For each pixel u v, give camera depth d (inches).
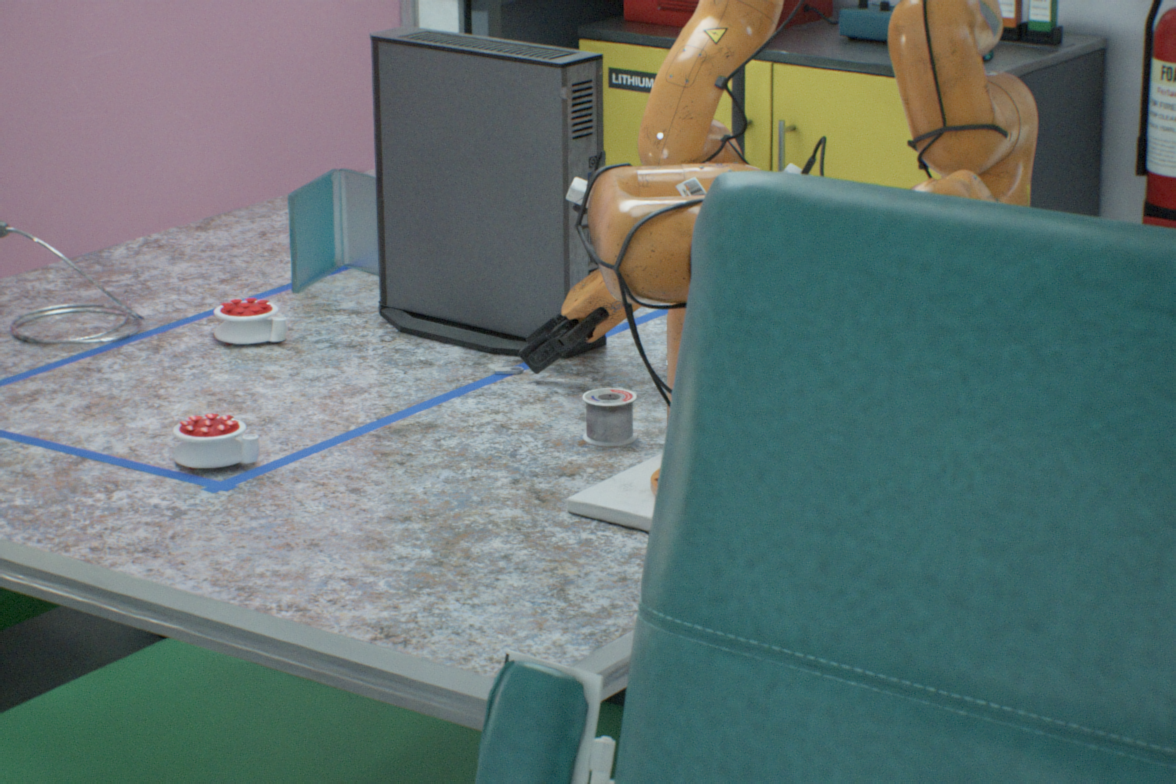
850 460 63.27
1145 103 194.02
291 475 107.75
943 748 61.78
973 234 62.62
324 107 153.24
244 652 96.01
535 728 72.33
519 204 121.41
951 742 61.66
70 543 100.93
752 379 64.84
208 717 137.80
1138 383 59.40
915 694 62.36
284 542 100.78
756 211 65.80
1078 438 60.03
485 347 122.91
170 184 144.46
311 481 107.06
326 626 93.16
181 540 101.09
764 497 64.63
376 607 94.72
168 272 136.69
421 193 125.10
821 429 63.72
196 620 97.05
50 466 109.11
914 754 62.23
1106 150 201.70
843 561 63.34
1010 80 115.48
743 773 64.86
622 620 93.35
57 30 136.14
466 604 94.88
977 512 61.41
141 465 109.05
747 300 65.13
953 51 111.38
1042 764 60.42
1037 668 60.54
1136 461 59.28
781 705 64.24
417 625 93.15
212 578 97.46
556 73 118.20
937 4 111.38
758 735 64.62
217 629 96.57
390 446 110.93
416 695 91.89
